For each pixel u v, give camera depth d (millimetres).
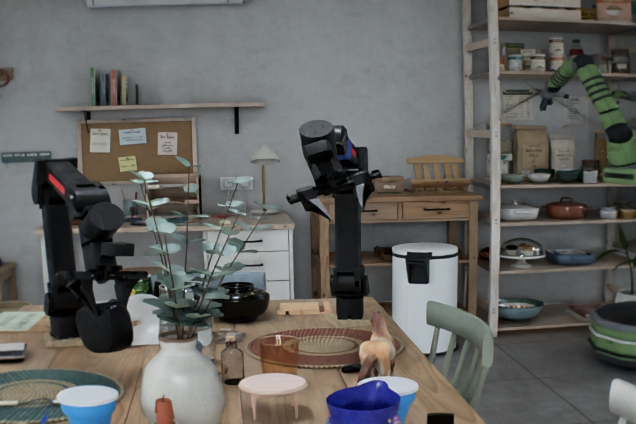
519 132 4654
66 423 1287
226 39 4513
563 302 4917
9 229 4523
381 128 4668
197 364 1190
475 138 4732
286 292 4119
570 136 4695
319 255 4286
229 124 4577
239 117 4578
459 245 4806
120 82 4483
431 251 3962
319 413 1348
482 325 1743
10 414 1306
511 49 4515
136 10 4439
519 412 3174
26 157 4469
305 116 4615
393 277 4101
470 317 1828
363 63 4609
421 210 4283
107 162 4523
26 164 4486
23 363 1627
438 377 1533
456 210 4303
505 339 4304
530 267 4407
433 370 1579
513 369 3761
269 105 4586
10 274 4463
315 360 1646
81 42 4430
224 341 1820
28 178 4498
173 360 1183
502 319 4549
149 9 4446
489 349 1632
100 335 1455
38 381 1494
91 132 4491
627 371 3643
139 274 1538
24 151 4476
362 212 4253
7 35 4379
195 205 4567
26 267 4561
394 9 4586
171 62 4498
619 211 4440
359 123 4652
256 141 4605
